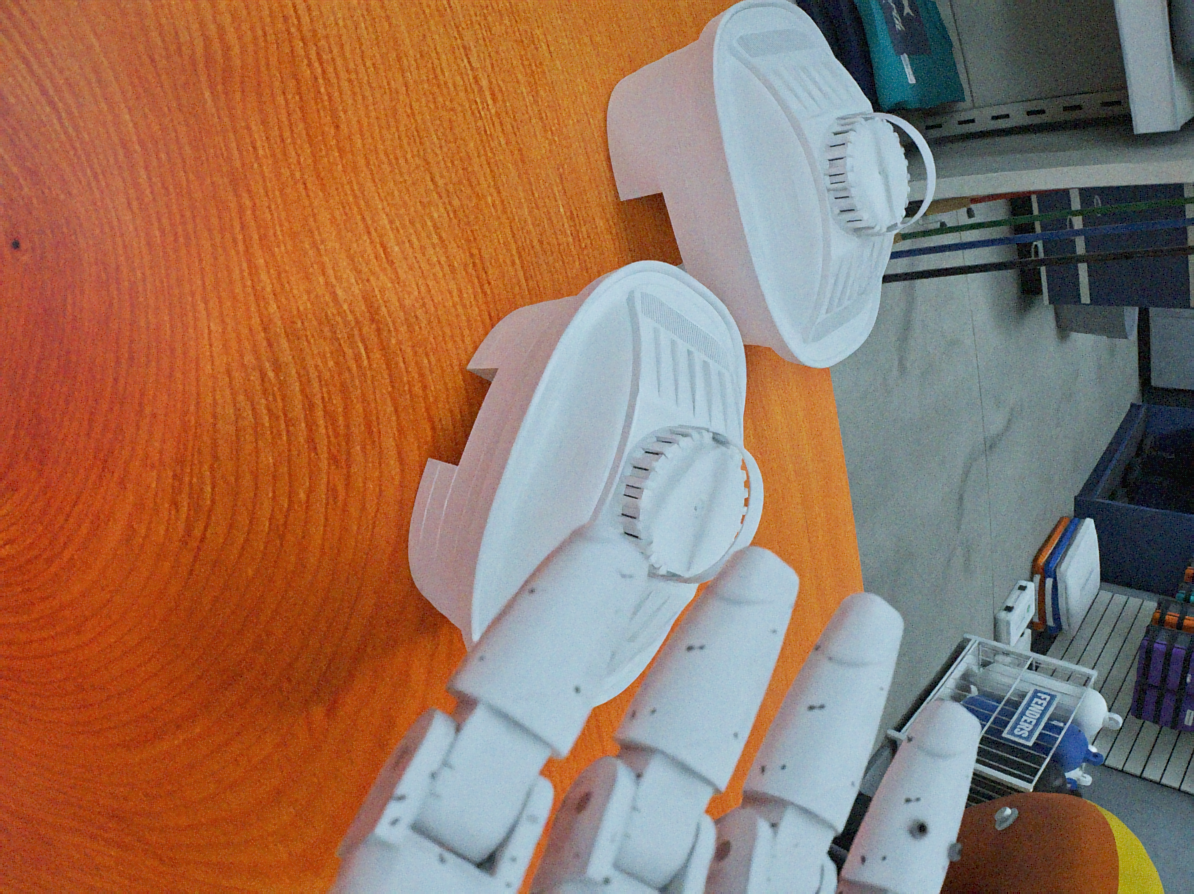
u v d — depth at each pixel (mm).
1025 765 1846
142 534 238
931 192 263
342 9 253
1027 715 1979
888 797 91
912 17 715
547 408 238
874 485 1872
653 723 77
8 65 185
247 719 269
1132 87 490
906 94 693
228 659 262
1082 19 685
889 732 2130
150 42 213
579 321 239
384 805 58
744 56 264
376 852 55
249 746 270
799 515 471
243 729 268
